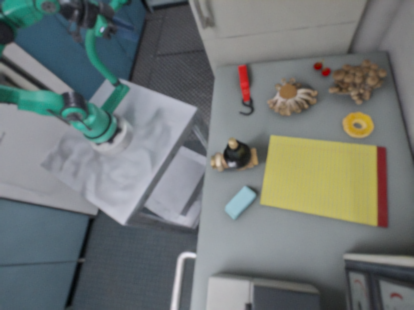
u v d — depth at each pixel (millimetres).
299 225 609
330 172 634
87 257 1566
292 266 577
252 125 751
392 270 321
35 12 443
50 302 1296
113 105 808
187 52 2098
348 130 665
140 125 854
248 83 817
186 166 1378
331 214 595
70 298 1488
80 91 1487
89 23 491
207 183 710
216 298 514
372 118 672
